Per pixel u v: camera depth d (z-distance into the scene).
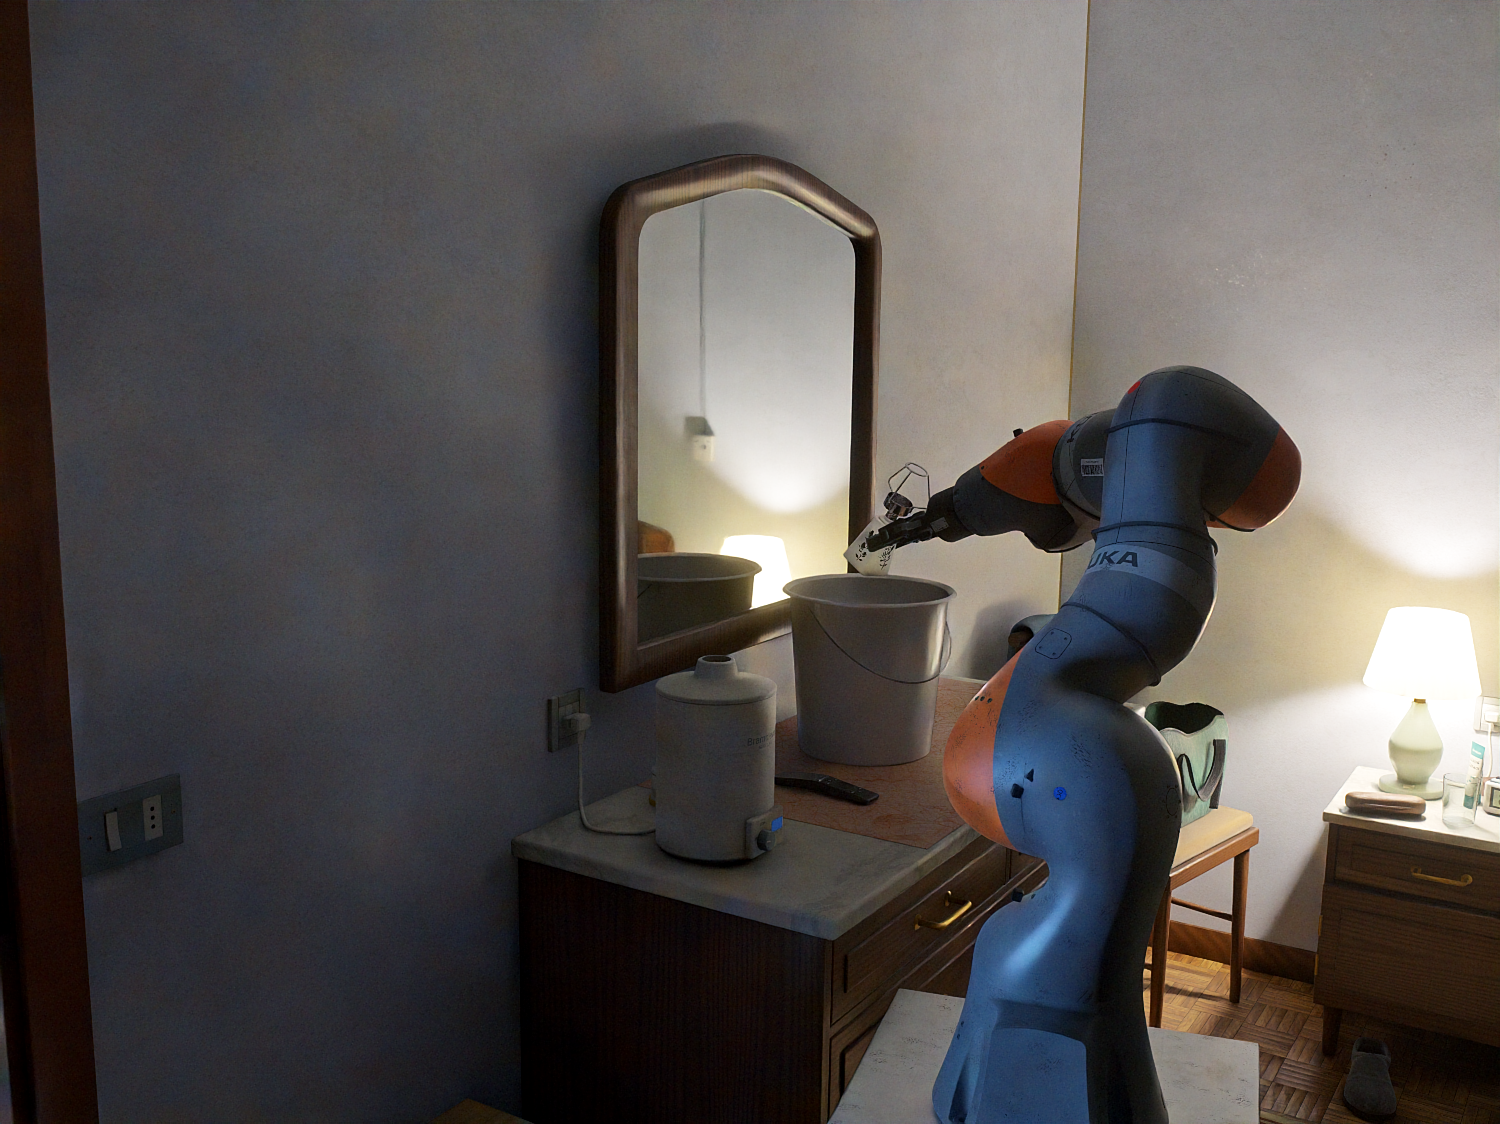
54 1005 1.446
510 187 1.901
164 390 1.498
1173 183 3.502
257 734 1.645
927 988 2.049
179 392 1.513
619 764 2.236
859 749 2.335
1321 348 3.379
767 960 1.826
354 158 1.677
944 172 2.975
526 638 2.022
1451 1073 3.157
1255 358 3.458
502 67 1.866
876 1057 1.655
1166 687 3.678
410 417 1.794
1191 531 1.532
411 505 1.811
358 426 1.725
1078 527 1.910
